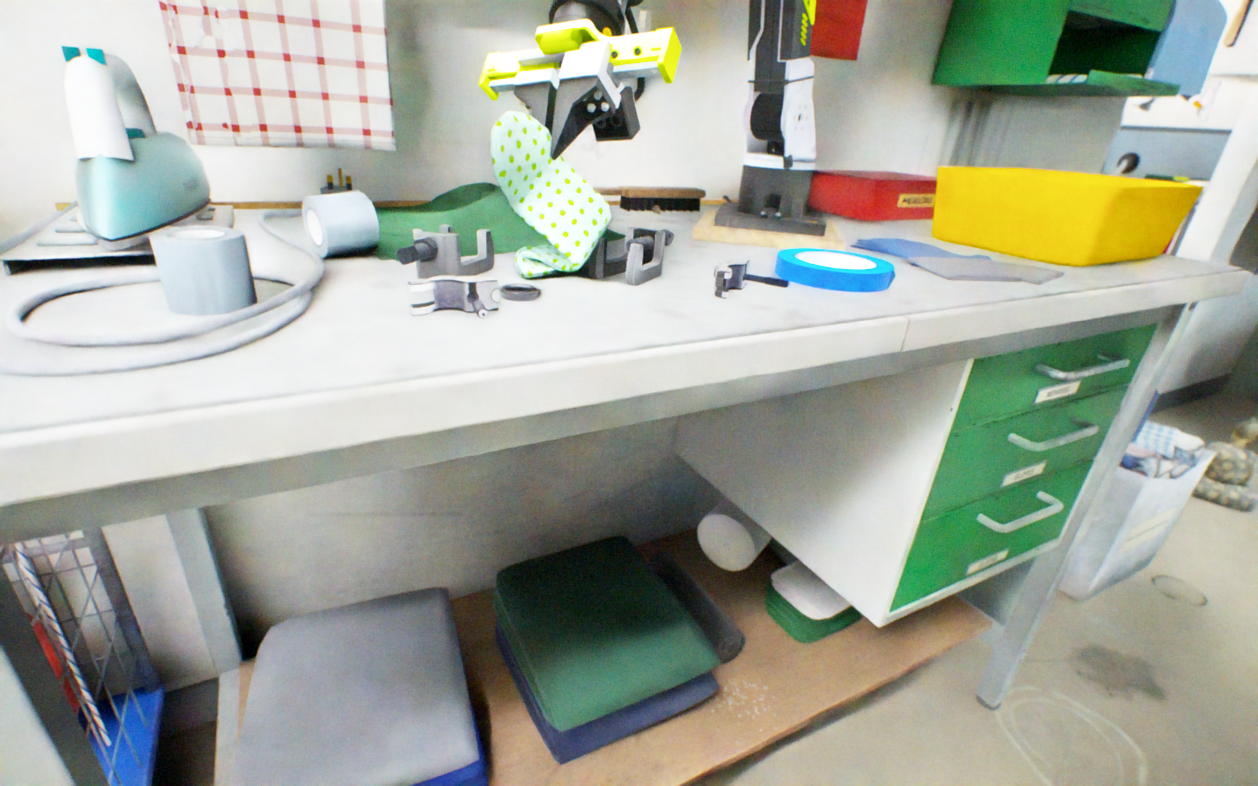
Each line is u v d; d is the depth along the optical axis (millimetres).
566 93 500
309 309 449
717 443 1148
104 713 954
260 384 329
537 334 429
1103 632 1466
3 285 457
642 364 419
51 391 308
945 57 1262
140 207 524
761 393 545
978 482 828
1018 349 723
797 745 1151
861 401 833
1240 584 1661
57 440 279
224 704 969
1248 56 2719
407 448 406
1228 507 2012
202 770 1043
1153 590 1616
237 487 365
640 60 487
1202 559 1752
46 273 491
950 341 580
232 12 604
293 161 830
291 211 740
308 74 655
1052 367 791
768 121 764
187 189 620
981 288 643
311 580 1104
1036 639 1432
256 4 610
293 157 828
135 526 927
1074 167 1670
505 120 464
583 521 1358
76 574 916
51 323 392
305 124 670
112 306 429
